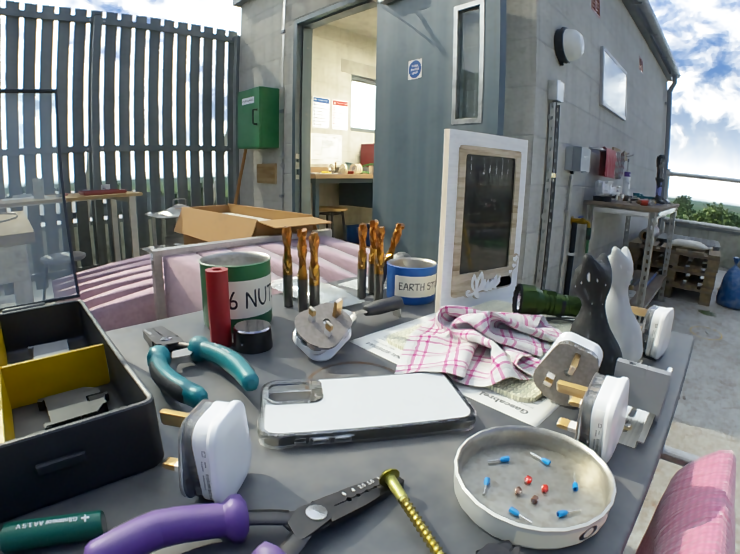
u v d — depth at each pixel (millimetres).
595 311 321
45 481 182
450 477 235
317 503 201
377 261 541
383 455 256
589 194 2544
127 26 2775
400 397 306
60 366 284
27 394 267
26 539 151
